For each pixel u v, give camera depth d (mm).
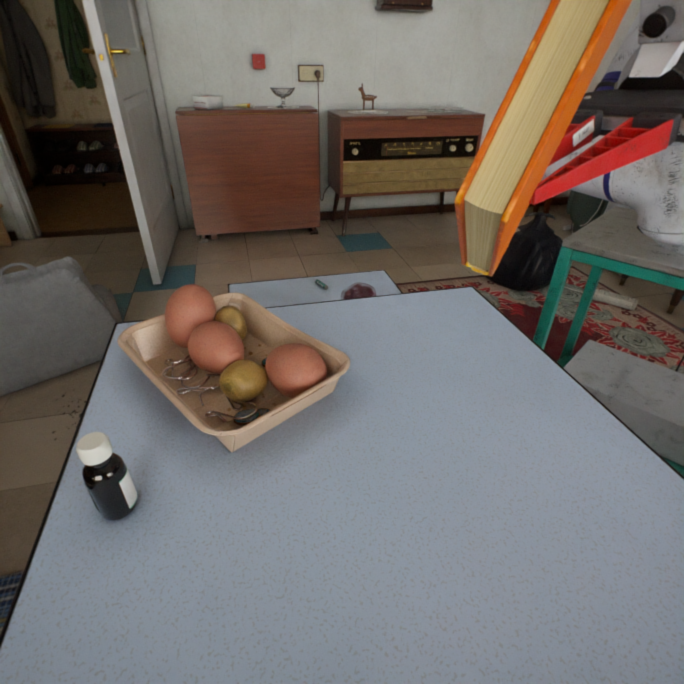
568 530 350
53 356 1588
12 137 3629
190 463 404
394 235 2949
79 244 2758
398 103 2906
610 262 897
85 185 3976
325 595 307
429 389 497
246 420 438
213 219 2732
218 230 2775
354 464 405
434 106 2885
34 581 313
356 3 2558
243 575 318
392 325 614
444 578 317
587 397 488
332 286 1055
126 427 442
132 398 479
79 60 3606
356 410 466
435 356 552
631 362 1185
